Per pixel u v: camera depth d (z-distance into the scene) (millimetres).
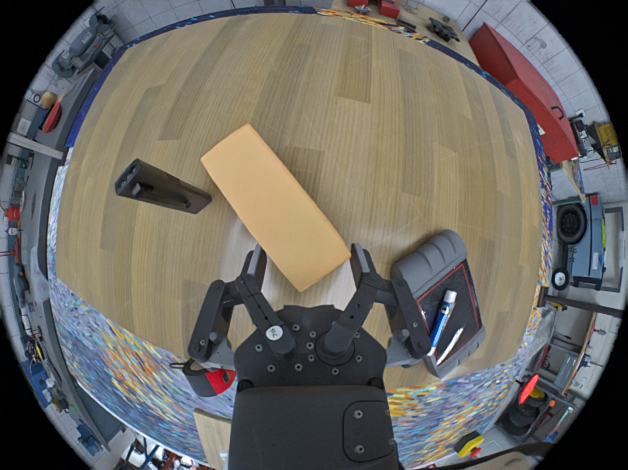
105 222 231
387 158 255
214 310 106
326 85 253
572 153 321
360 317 100
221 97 245
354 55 257
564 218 1151
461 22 369
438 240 226
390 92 258
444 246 219
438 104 263
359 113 254
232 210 244
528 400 871
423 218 256
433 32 357
